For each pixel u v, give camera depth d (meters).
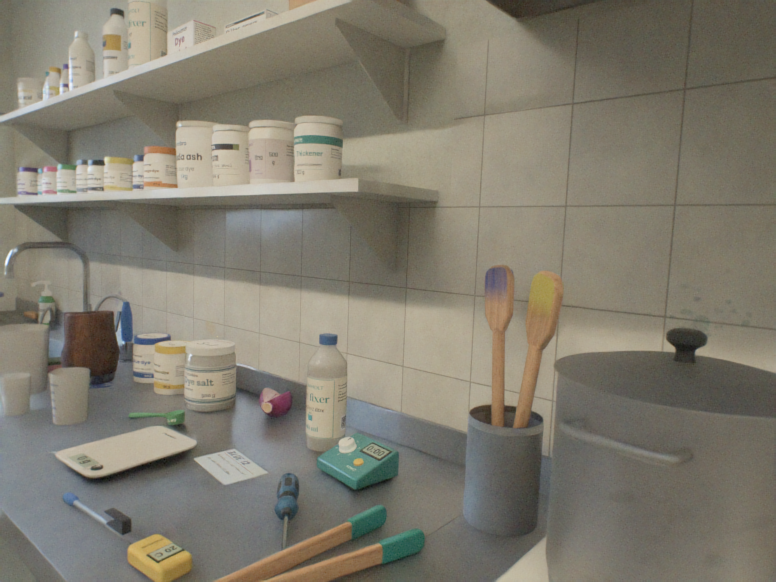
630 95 0.764
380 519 0.749
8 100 2.424
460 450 0.968
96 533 0.711
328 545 0.686
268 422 1.153
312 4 0.876
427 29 0.923
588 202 0.809
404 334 1.047
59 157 2.049
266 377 1.320
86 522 0.737
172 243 1.562
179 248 1.567
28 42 2.287
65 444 0.996
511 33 0.885
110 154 1.842
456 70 0.954
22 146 2.396
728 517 0.391
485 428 0.740
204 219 1.476
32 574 0.754
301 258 1.229
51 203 1.761
